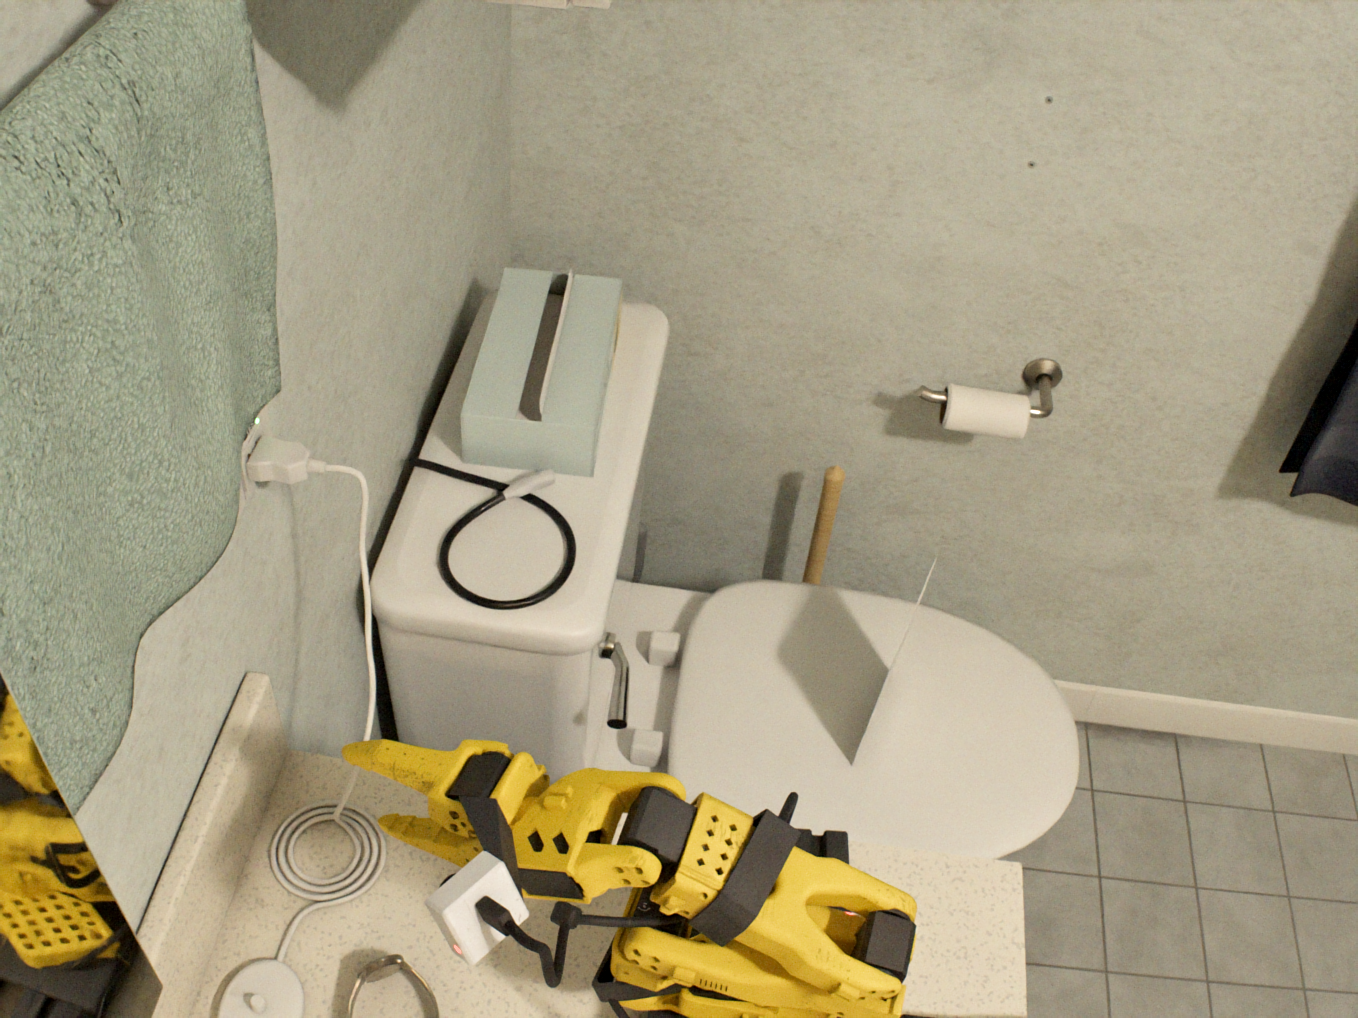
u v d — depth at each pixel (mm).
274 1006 748
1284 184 1339
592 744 1302
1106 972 1694
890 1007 615
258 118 519
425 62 1047
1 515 366
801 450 1707
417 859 844
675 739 1385
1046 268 1463
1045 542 1761
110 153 401
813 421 1670
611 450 1191
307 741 1001
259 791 840
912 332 1553
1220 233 1394
